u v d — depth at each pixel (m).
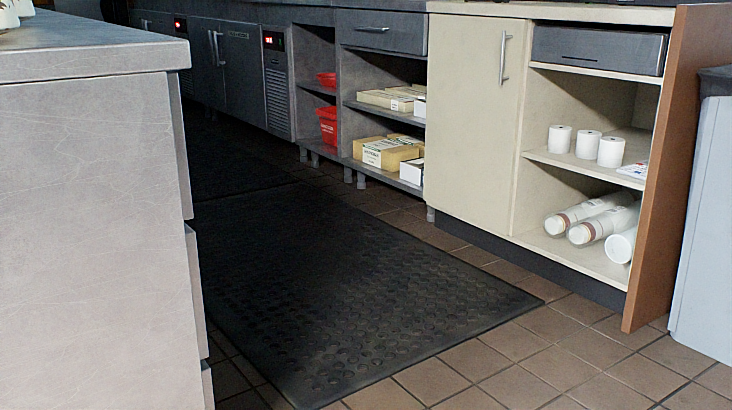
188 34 4.236
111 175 0.768
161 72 0.768
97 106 0.735
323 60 3.219
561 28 1.755
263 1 3.186
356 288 2.016
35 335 0.771
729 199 1.496
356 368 1.582
